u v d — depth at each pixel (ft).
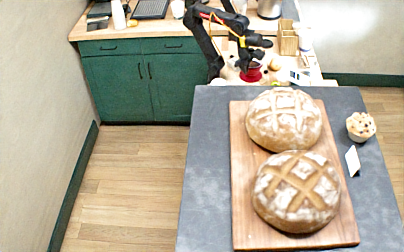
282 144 2.669
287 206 2.153
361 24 9.112
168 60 8.039
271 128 2.651
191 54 7.891
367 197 2.503
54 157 7.227
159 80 8.471
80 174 8.443
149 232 7.453
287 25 6.813
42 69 6.667
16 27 5.624
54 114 7.233
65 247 7.215
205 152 2.919
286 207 2.154
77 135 8.416
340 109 3.194
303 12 9.053
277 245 2.234
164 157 8.943
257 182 2.355
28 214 6.081
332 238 2.234
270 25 7.404
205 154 2.904
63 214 7.442
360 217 2.389
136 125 9.816
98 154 9.121
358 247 2.224
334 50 9.784
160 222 7.621
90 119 9.232
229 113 3.232
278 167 2.304
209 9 5.177
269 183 2.262
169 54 7.928
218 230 2.407
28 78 6.154
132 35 7.561
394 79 10.215
